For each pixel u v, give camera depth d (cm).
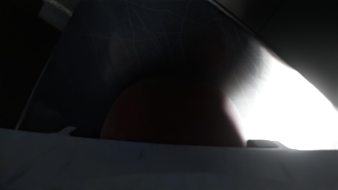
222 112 10.9
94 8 14.0
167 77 12.0
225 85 15.1
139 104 10.7
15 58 47.1
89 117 16.2
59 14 56.7
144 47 14.6
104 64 15.1
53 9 56.9
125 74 15.2
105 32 14.4
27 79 48.4
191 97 10.8
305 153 6.8
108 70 15.2
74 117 16.3
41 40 45.7
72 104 16.0
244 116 15.7
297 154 6.7
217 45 14.4
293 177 5.2
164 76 12.1
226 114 11.0
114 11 14.0
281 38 101.8
